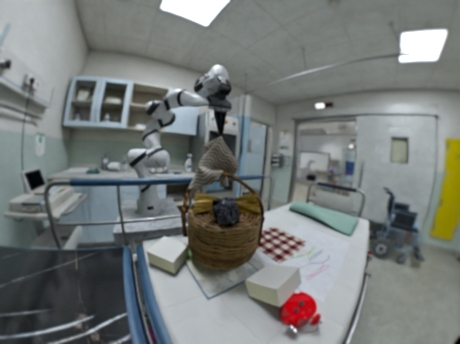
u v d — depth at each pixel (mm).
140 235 552
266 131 3613
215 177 441
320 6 609
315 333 138
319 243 496
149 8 759
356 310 204
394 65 796
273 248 487
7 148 260
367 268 361
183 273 339
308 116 2665
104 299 176
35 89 371
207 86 501
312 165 7120
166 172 1684
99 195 1114
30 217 285
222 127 501
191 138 2151
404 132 1163
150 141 742
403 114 1158
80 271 217
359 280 245
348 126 4689
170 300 237
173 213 796
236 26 1102
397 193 1278
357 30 676
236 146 2066
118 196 438
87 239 1020
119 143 1639
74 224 331
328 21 740
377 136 1575
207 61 1838
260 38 1254
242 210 409
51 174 823
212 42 1398
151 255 342
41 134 625
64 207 485
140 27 993
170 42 1351
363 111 1713
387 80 1122
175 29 1128
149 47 1388
